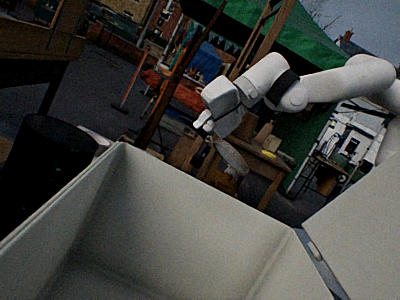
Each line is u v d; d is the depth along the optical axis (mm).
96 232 604
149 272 619
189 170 4202
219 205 593
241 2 5508
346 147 14394
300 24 6136
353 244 475
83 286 561
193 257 613
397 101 1025
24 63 1567
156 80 5824
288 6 2537
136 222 600
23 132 475
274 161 2768
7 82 1502
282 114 8694
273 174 2833
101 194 589
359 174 12621
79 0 1713
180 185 586
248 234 603
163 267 617
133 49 16100
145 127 2483
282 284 543
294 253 554
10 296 306
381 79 967
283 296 524
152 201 592
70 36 1825
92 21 16732
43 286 488
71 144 563
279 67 904
